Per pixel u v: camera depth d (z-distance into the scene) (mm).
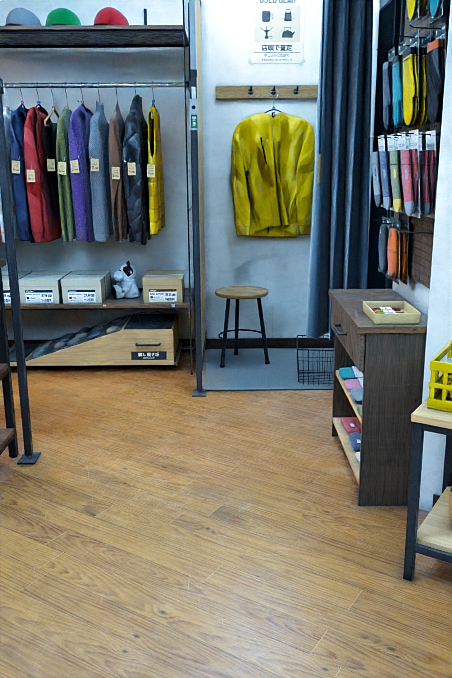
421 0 2096
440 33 1994
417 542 1872
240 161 3861
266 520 2217
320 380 3604
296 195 3911
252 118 3809
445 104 1960
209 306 4176
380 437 2242
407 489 2291
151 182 3488
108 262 4104
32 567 1971
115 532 2153
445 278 2068
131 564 1981
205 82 3844
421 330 2137
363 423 2230
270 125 3813
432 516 1985
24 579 1915
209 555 2023
